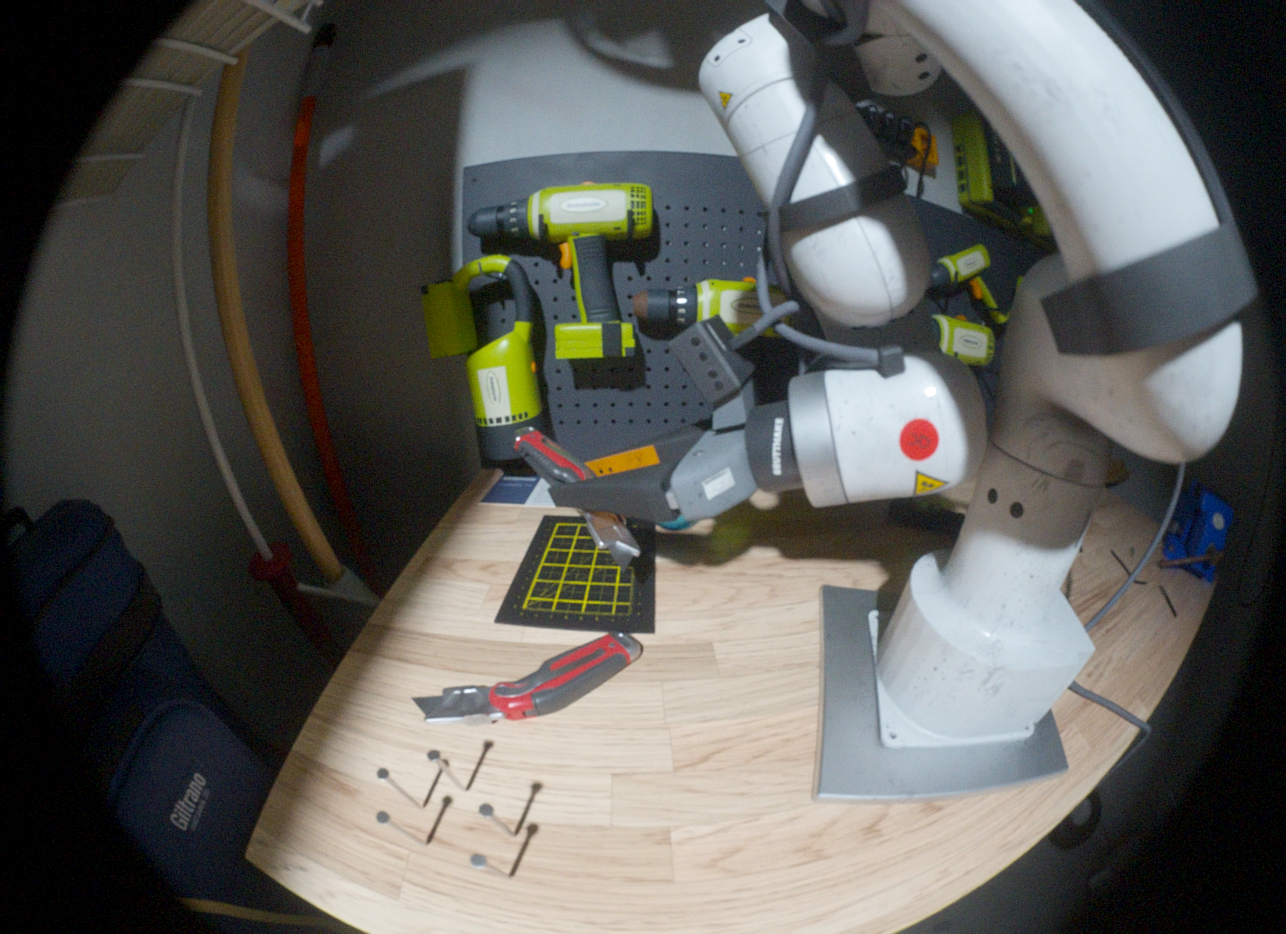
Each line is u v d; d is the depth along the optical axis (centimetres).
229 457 37.0
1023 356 12.6
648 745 20.0
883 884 8.9
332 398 58.0
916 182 46.6
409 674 23.4
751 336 21.1
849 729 18.4
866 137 13.1
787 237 17.1
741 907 9.8
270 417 23.1
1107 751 7.7
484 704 20.8
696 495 20.7
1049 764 10.0
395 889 8.4
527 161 43.0
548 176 44.1
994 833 8.5
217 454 21.5
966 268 44.1
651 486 21.8
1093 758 8.2
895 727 17.3
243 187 28.5
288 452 51.0
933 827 11.1
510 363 45.3
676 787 17.2
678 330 52.9
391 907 7.2
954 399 14.5
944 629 16.4
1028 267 47.0
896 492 17.6
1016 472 13.6
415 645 26.2
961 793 11.8
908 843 10.8
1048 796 8.4
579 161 43.4
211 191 11.4
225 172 11.6
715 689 24.1
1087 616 21.0
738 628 29.6
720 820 15.0
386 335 54.8
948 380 14.7
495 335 52.1
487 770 17.4
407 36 32.7
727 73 14.1
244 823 6.8
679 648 27.8
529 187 44.5
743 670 25.5
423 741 18.4
